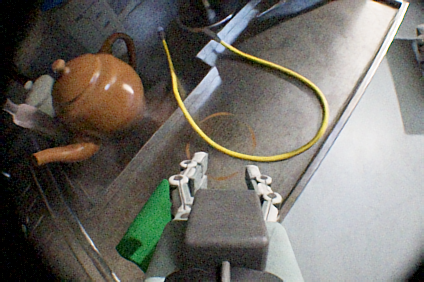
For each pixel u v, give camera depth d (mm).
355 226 959
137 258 257
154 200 281
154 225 269
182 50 407
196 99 352
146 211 275
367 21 347
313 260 939
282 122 303
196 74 374
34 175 362
